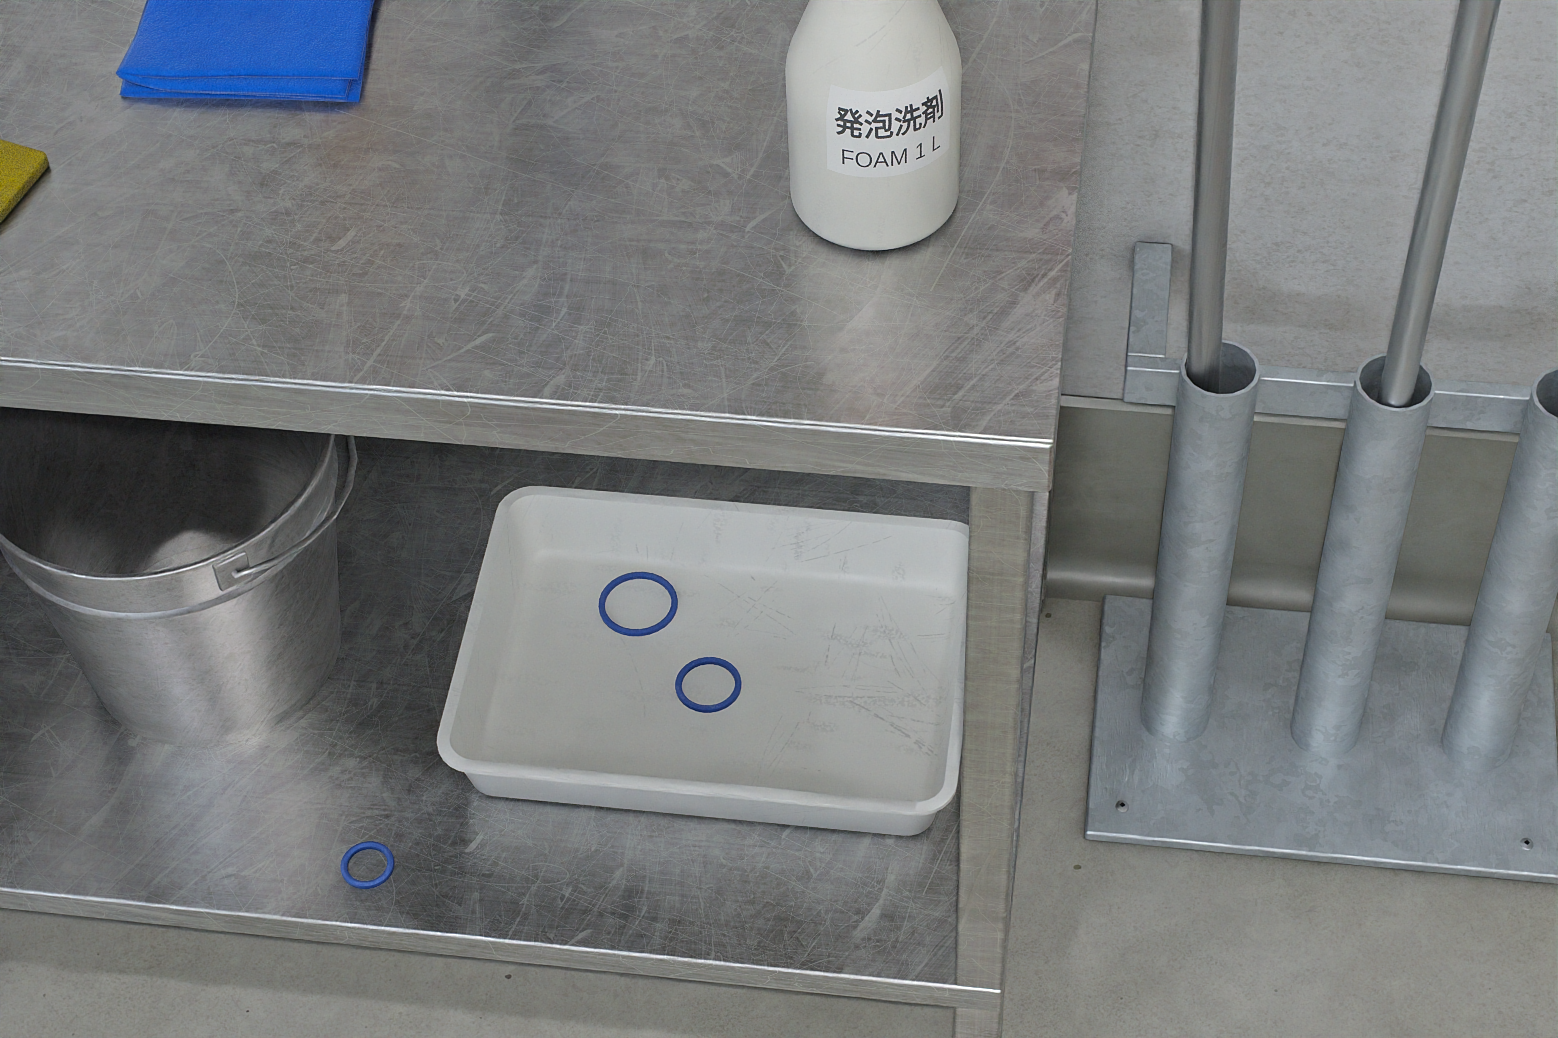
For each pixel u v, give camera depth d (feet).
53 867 7.159
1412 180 7.166
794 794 6.971
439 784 7.290
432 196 5.557
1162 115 7.112
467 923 7.012
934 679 7.451
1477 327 7.543
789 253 5.420
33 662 7.593
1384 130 7.049
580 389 5.204
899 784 7.236
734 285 5.368
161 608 6.789
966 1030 7.017
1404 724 8.085
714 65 5.786
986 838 6.325
